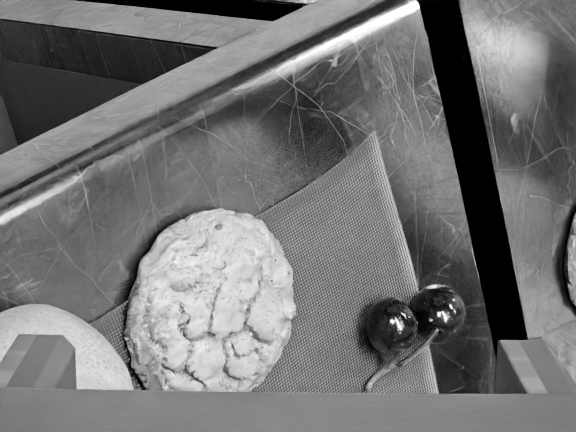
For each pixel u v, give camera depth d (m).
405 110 0.727
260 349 0.669
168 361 0.643
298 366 0.710
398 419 0.169
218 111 0.657
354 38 0.699
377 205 0.724
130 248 0.640
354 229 0.717
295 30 0.703
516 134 0.780
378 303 0.721
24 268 0.609
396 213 0.733
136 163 0.635
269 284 0.672
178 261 0.640
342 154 0.706
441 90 0.777
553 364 0.225
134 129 0.637
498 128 0.770
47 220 0.612
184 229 0.646
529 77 0.779
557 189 0.808
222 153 0.662
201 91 0.658
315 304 0.710
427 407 0.172
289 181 0.689
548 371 0.221
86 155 0.623
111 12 0.917
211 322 0.650
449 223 0.759
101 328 0.635
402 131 0.728
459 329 0.735
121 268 0.639
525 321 0.810
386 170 0.726
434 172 0.746
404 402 0.173
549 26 0.782
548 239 0.810
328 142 0.700
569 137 0.807
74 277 0.625
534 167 0.793
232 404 0.172
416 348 0.758
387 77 0.716
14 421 0.166
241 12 0.882
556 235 0.814
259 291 0.665
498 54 0.761
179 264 0.640
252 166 0.674
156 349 0.642
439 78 0.774
